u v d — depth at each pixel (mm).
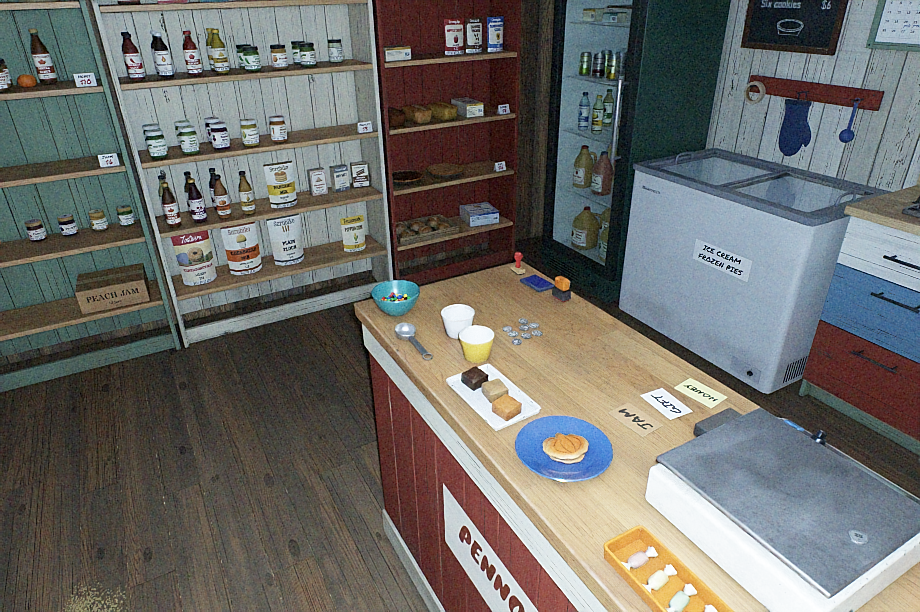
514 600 1237
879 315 2312
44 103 2702
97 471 2375
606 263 3390
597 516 993
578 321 1559
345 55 3257
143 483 2313
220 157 2884
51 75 2585
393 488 1868
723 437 1012
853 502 883
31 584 1931
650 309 3172
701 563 910
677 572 886
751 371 2701
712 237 2712
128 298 2962
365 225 3723
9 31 2546
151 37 2798
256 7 2958
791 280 2425
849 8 2583
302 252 3424
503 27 3488
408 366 1397
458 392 1278
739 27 3034
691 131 3238
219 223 3006
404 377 1472
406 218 3845
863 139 2655
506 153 3780
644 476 1071
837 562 793
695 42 2999
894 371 2273
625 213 3244
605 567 907
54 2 2358
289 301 3620
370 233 3734
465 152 3862
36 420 2664
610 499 1025
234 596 1878
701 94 3163
